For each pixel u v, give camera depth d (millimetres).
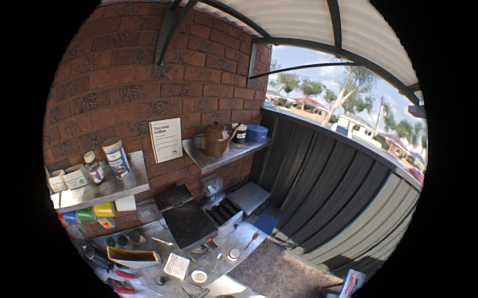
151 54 323
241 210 781
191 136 657
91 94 186
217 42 508
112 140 283
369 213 376
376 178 377
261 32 521
